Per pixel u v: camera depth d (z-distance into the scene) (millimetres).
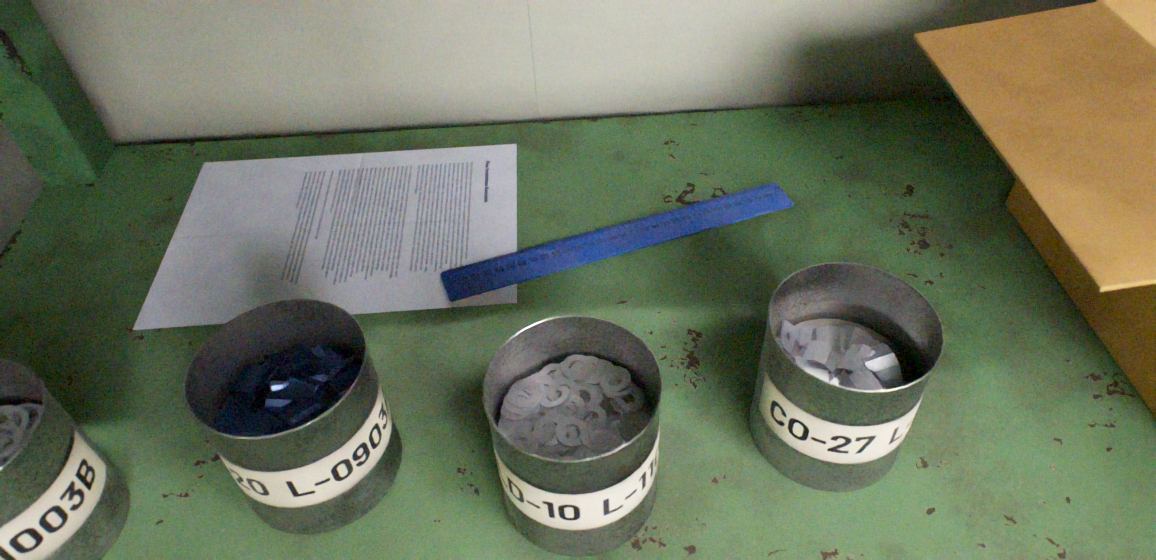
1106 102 514
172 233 726
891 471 548
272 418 500
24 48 694
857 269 529
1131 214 448
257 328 521
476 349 627
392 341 635
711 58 831
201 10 757
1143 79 524
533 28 793
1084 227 446
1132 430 567
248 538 526
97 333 648
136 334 646
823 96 874
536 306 657
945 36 583
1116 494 535
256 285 680
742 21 804
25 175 821
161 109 828
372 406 501
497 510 534
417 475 553
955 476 545
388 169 782
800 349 544
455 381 607
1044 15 586
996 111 520
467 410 589
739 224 718
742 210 726
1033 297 652
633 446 447
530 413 496
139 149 812
